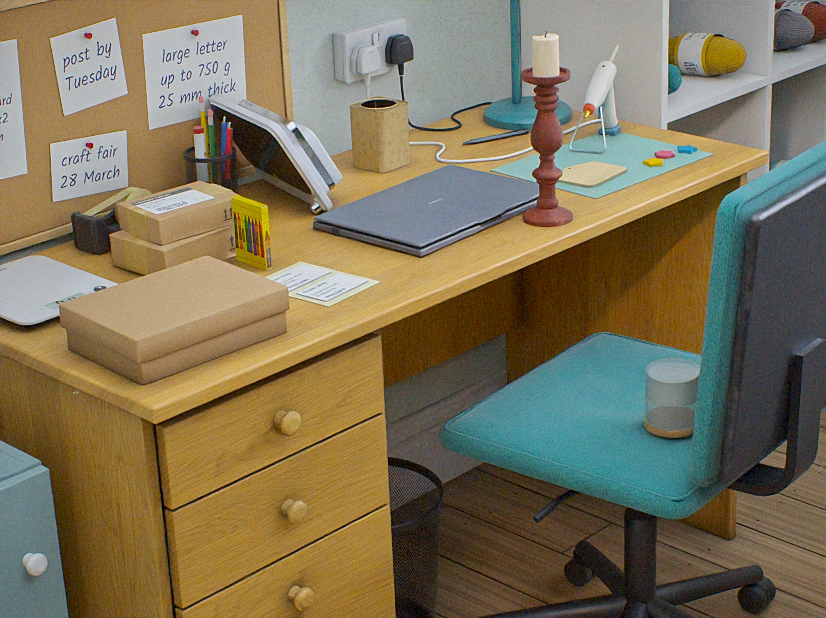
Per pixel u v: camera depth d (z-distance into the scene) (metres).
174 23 2.756
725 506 3.228
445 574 3.179
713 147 3.002
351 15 3.045
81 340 2.269
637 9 3.123
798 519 3.311
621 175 2.876
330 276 2.507
